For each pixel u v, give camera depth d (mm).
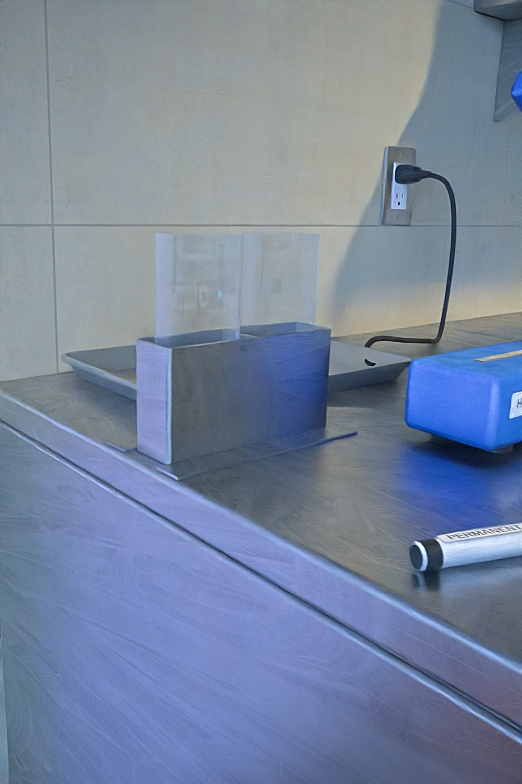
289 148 991
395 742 399
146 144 853
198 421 568
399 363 827
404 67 1102
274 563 457
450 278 1099
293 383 627
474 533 425
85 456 631
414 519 481
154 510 559
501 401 577
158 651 581
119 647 631
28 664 800
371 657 404
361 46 1038
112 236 849
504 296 1405
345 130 1051
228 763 526
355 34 1026
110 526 614
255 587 475
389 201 1133
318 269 1072
